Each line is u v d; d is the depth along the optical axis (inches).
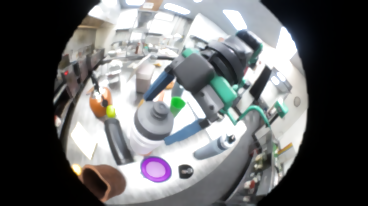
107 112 10.86
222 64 2.37
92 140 6.11
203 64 2.26
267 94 147.91
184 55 3.38
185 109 22.22
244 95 88.55
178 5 52.25
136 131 4.02
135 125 4.00
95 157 4.55
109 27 47.50
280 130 29.74
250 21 21.90
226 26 76.46
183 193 20.87
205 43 121.67
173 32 137.95
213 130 18.94
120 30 71.74
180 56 3.50
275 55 26.28
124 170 6.65
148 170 8.71
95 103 8.79
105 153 6.73
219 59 2.37
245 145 59.58
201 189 23.98
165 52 54.81
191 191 22.55
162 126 4.31
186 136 3.43
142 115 4.08
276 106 6.15
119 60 27.19
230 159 44.95
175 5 53.03
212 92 2.78
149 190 5.52
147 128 3.79
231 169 37.01
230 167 38.66
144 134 3.86
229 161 43.36
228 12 31.60
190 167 11.34
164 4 49.77
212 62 2.54
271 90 129.12
